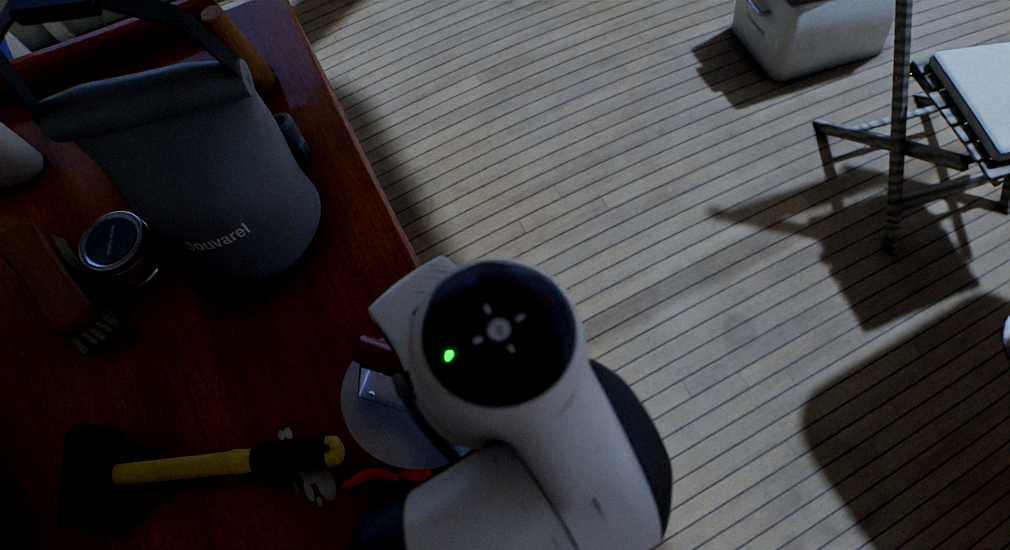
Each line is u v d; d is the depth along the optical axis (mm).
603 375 358
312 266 715
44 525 603
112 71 762
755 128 1927
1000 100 1408
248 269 659
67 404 639
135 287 682
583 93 1903
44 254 634
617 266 1755
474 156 1807
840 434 1694
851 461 1678
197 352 673
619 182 1827
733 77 1976
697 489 1619
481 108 1856
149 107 501
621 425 351
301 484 650
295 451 630
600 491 336
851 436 1696
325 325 698
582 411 320
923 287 1837
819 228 1851
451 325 287
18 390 637
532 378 294
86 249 645
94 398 645
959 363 1785
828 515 1636
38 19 417
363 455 666
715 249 1798
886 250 1856
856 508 1648
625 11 2017
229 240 608
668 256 1778
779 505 1630
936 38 2131
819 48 1909
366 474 644
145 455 636
